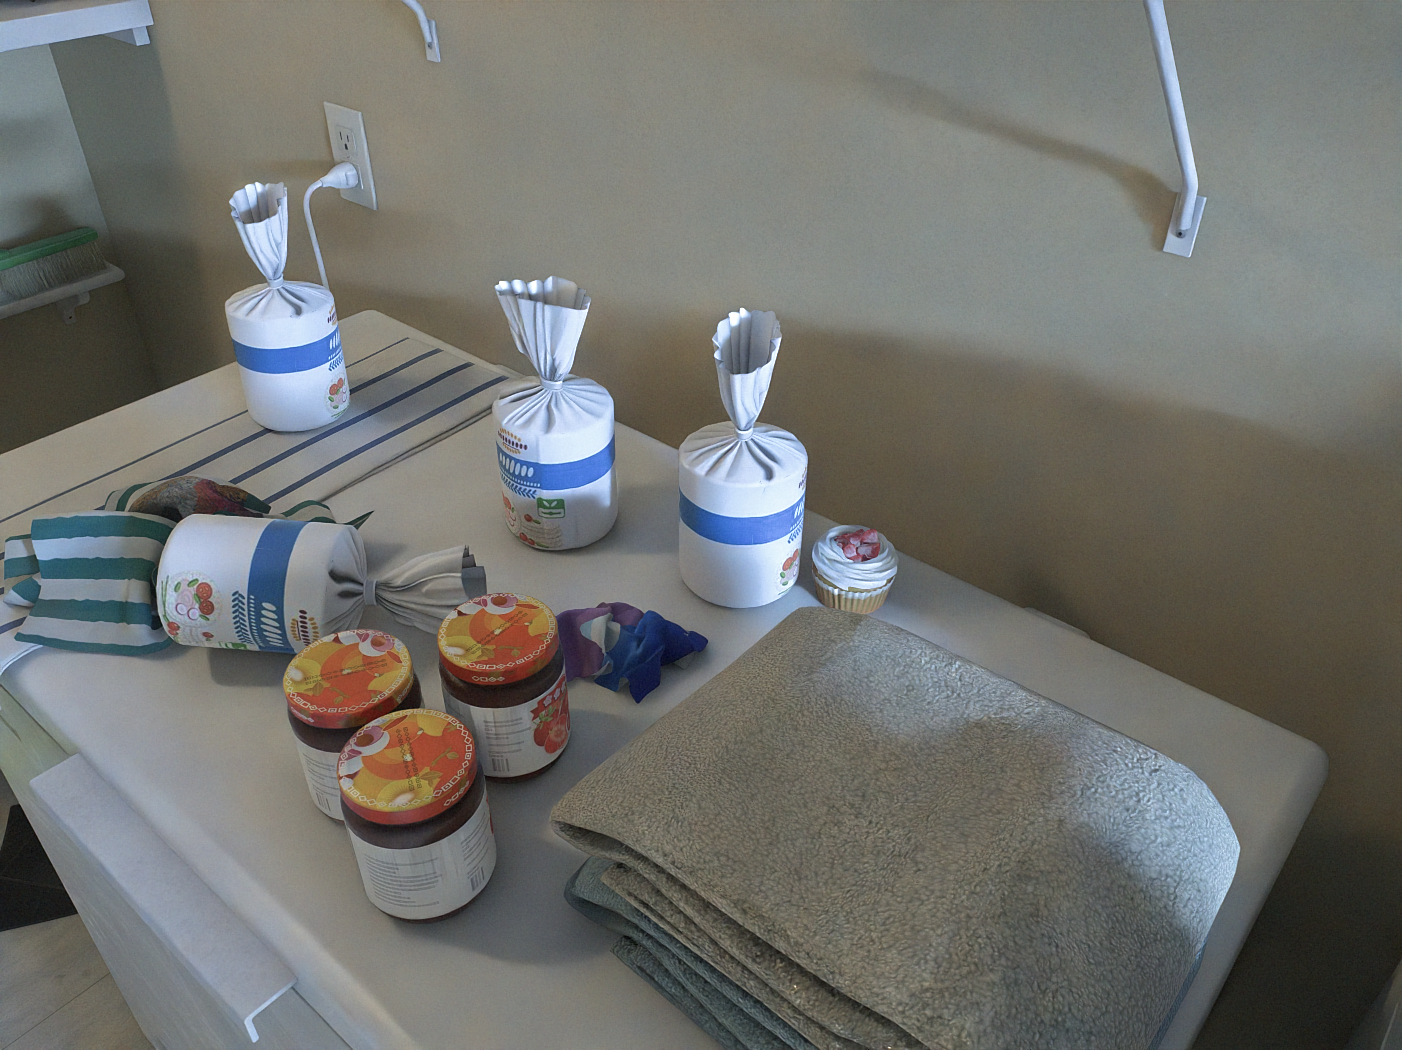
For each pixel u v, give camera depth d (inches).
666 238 41.11
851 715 23.37
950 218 33.14
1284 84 25.93
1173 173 28.43
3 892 64.55
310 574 29.54
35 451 40.67
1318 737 33.00
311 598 29.48
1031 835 20.13
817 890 19.81
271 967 25.00
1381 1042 24.83
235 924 25.88
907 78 32.00
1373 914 34.53
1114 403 32.40
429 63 45.31
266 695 30.67
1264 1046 39.97
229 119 57.55
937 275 34.31
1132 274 30.32
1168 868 20.33
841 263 36.47
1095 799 20.77
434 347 47.13
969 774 21.92
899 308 35.78
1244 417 30.10
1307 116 25.92
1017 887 19.24
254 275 63.56
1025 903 19.04
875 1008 17.82
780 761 22.31
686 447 32.33
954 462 37.15
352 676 25.49
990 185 31.83
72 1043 57.36
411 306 54.37
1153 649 35.38
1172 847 20.55
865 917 19.12
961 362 35.18
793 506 32.04
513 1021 23.08
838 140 34.43
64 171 70.76
